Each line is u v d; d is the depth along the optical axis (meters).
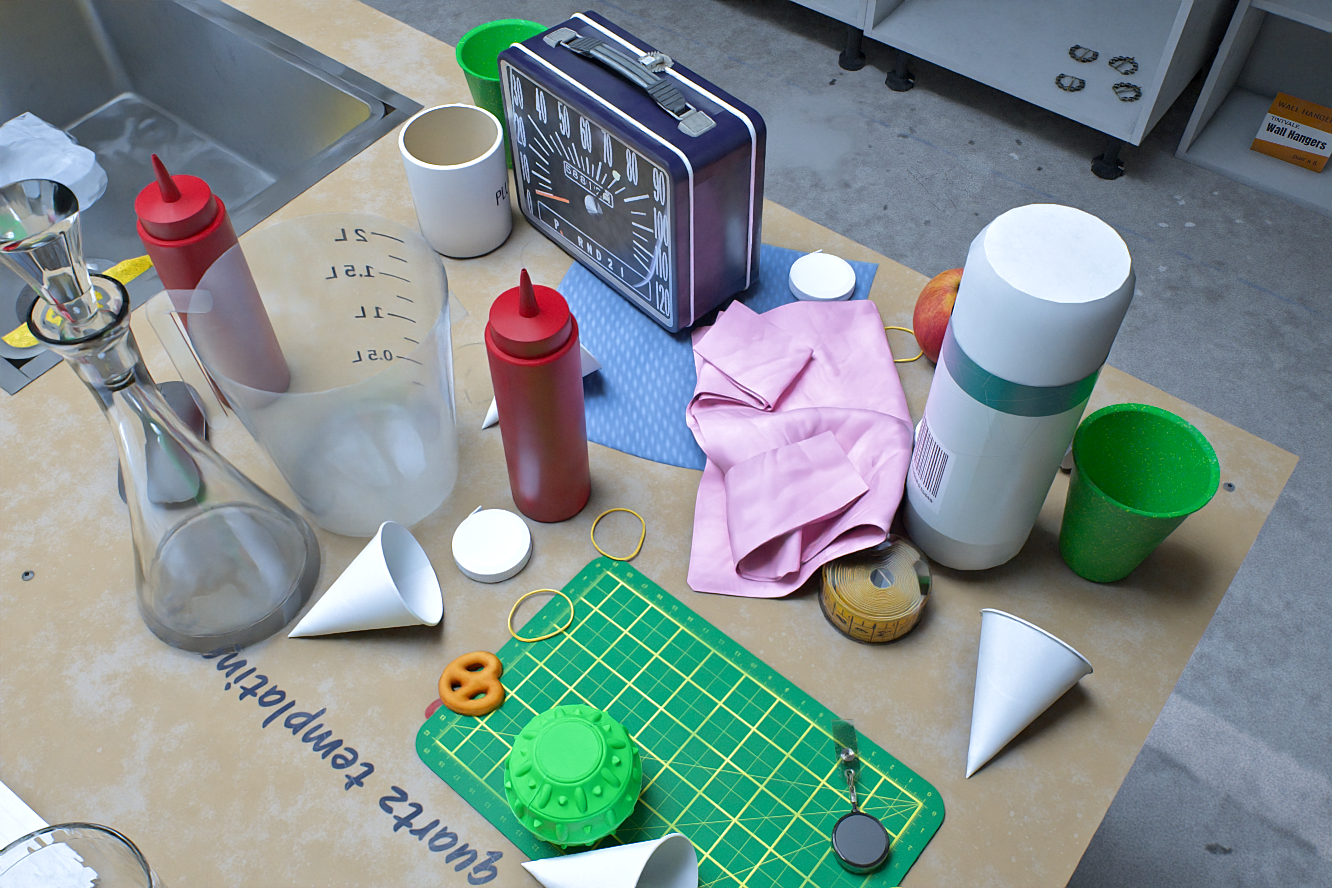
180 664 0.732
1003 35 2.382
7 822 0.668
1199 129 2.382
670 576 0.769
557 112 0.845
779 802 0.674
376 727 0.706
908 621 0.728
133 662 0.733
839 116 2.487
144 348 0.895
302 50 1.127
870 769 0.685
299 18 1.163
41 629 0.748
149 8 1.224
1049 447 0.650
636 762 0.644
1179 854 1.537
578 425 0.733
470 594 0.762
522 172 0.939
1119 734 0.700
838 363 0.862
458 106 0.921
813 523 0.752
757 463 0.758
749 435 0.774
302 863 0.657
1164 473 0.735
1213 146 2.390
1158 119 2.230
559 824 0.613
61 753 0.697
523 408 0.698
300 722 0.708
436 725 0.704
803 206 2.314
